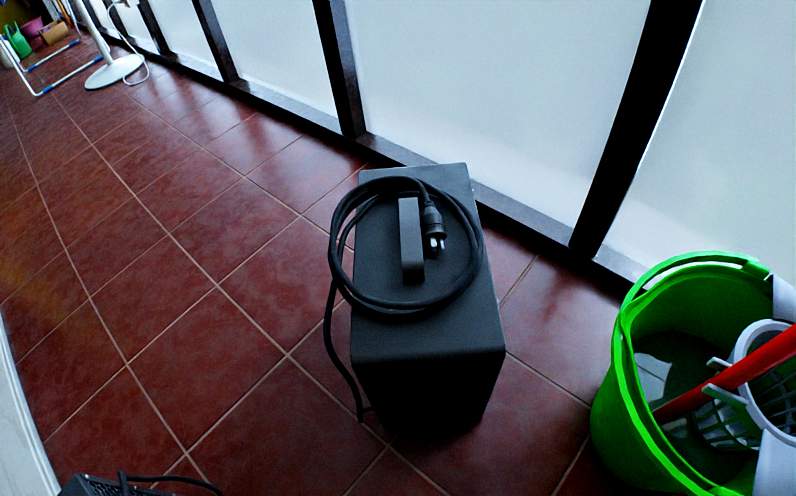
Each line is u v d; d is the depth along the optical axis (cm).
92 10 214.3
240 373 69.7
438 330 39.9
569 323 70.7
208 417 64.6
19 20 288.8
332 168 103.8
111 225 98.5
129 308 80.6
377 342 39.6
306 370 69.5
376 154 100.3
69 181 115.0
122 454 60.4
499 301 75.0
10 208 110.6
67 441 61.6
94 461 59.4
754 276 42.2
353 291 40.7
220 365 70.9
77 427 63.5
